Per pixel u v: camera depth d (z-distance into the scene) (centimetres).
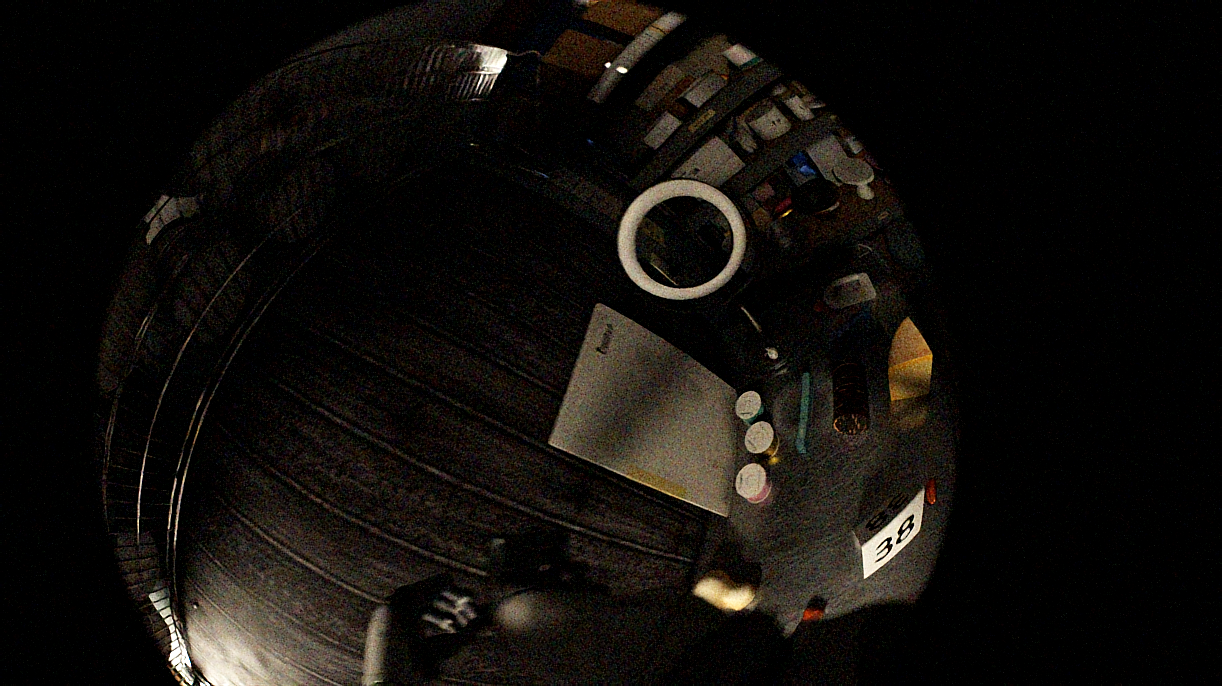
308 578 22.3
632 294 54.8
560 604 9.8
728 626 5.8
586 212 59.1
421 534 29.5
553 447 38.7
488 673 27.1
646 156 73.0
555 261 48.0
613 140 81.8
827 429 27.3
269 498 22.6
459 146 46.5
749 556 33.3
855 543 14.8
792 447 33.9
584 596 9.9
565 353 43.4
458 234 41.2
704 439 45.1
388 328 33.4
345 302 31.5
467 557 30.8
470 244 41.6
